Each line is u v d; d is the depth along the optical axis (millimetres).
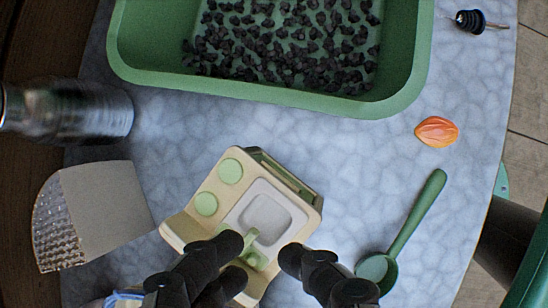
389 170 303
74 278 376
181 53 315
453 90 289
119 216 293
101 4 351
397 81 216
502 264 471
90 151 359
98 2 351
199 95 332
